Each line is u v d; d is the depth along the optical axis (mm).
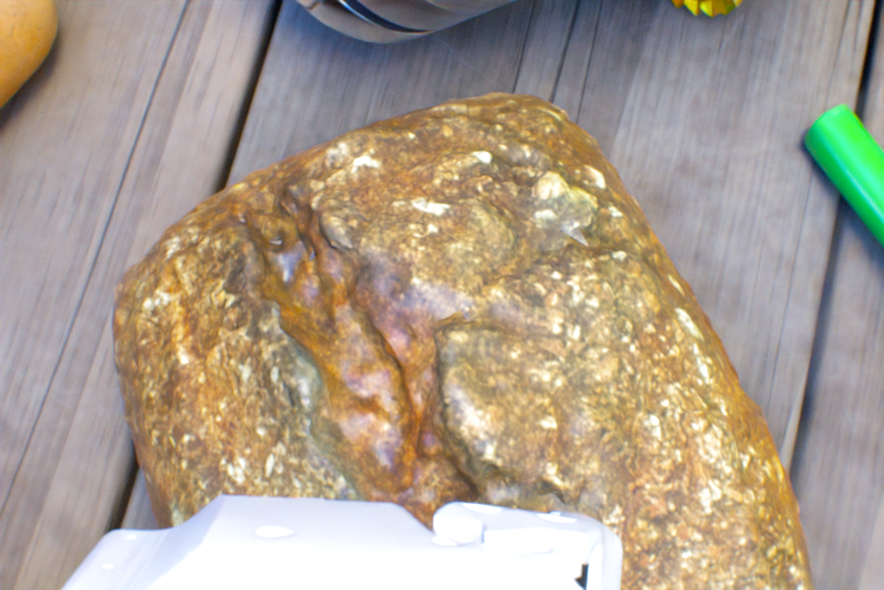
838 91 418
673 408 318
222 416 317
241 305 319
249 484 312
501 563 165
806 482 386
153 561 179
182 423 322
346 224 322
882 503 384
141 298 345
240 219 339
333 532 172
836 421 391
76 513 386
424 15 377
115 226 409
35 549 384
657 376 319
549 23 425
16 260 407
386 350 314
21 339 400
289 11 427
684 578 312
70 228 409
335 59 423
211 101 420
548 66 421
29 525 385
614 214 340
